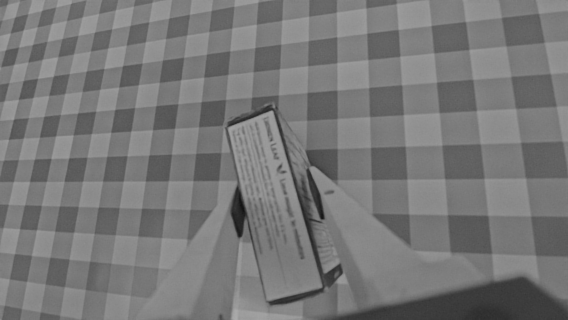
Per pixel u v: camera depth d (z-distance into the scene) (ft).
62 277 0.806
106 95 0.911
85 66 0.965
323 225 0.539
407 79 0.676
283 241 0.430
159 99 0.852
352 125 0.686
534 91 0.600
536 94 0.598
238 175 0.475
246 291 0.666
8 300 0.839
